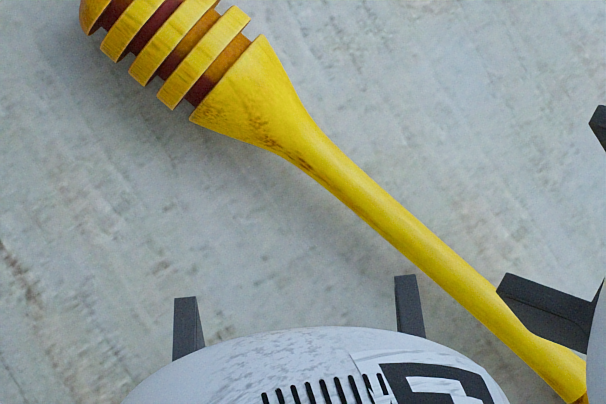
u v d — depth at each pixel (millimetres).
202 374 239
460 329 346
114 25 317
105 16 322
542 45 356
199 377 239
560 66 357
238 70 318
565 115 355
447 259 332
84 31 325
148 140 340
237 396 232
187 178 341
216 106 321
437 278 334
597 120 278
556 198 353
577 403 336
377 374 234
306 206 344
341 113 347
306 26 349
